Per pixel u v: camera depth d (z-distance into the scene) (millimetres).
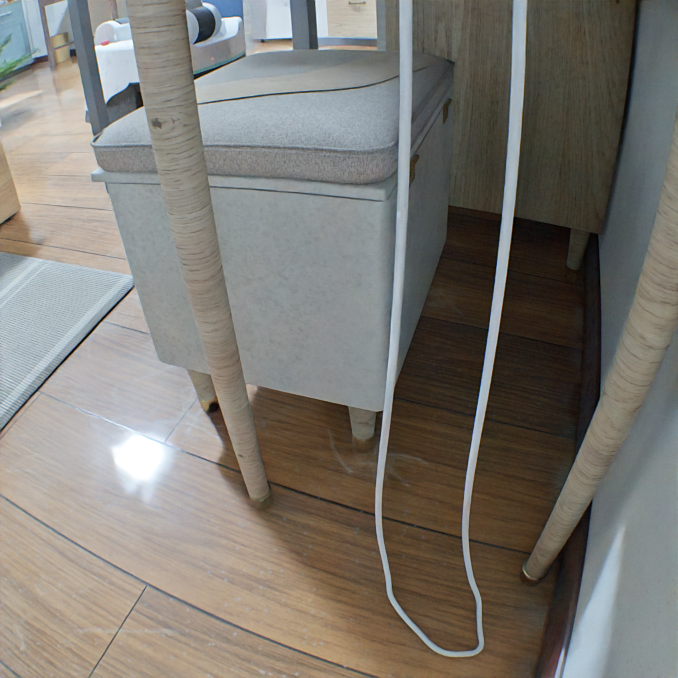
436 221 767
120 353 912
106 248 1210
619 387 343
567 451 704
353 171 440
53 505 665
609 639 323
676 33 424
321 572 594
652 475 359
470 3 737
